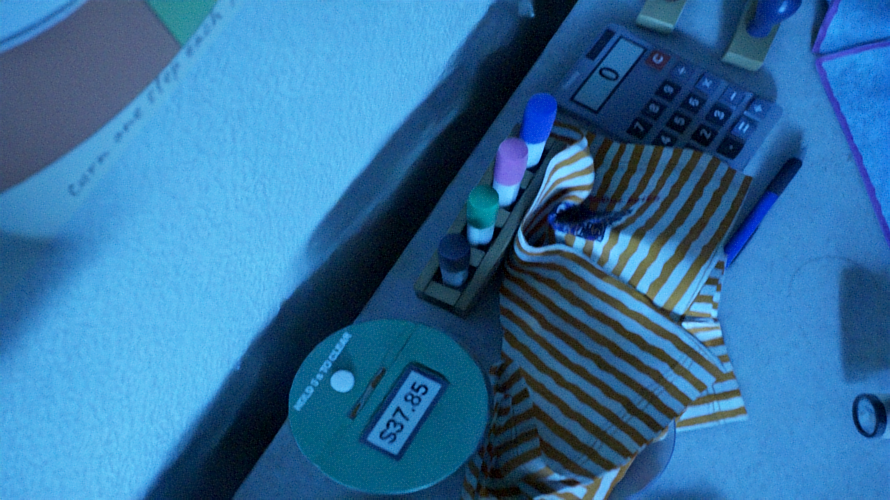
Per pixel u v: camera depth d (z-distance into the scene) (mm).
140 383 313
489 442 436
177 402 369
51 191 186
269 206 328
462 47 461
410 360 364
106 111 187
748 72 562
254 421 543
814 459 492
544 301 505
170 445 398
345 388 358
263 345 448
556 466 431
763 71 562
